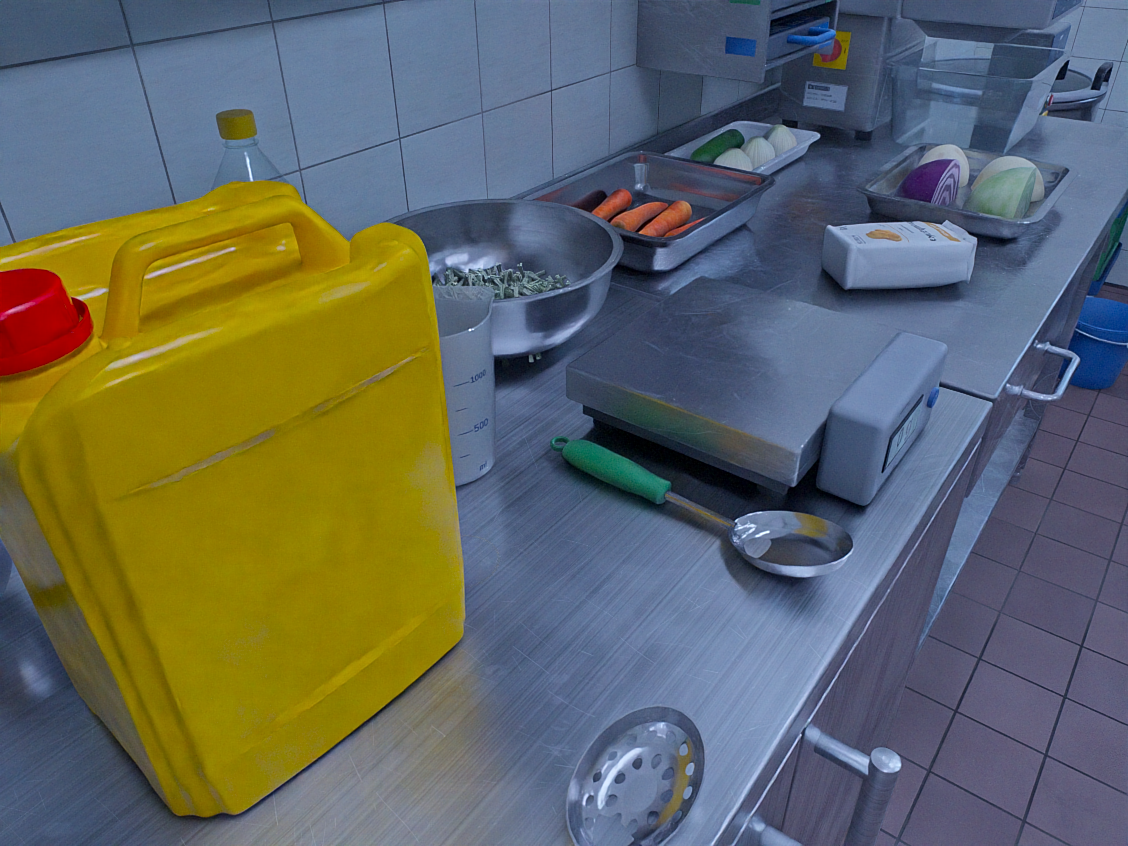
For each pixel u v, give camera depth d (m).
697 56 1.330
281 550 0.454
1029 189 1.262
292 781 0.526
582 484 0.769
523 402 0.886
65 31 0.722
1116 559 1.920
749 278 1.134
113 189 0.797
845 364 0.803
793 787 0.646
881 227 1.101
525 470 0.788
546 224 1.080
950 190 1.331
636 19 1.364
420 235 1.065
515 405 0.881
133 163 0.804
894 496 0.749
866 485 0.718
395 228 0.471
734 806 0.509
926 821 1.411
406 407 0.487
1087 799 1.439
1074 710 1.587
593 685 0.584
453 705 0.571
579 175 1.300
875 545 0.696
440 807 0.510
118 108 0.777
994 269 1.146
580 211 1.048
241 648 0.459
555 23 1.213
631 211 1.252
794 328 0.864
